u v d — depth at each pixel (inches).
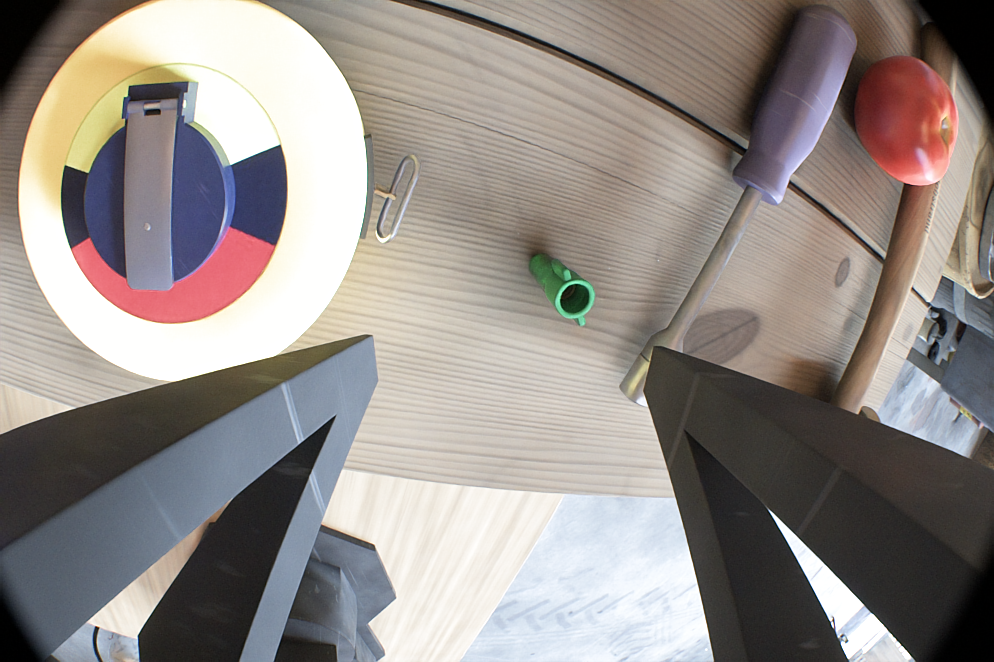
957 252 15.15
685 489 2.69
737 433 2.13
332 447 2.83
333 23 4.83
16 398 10.52
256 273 4.98
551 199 6.57
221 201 4.24
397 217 5.35
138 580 15.19
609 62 5.81
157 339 4.98
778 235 7.73
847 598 144.48
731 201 7.20
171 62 3.65
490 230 6.59
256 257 4.90
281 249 4.94
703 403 2.51
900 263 7.82
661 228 7.15
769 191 6.19
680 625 91.83
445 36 5.23
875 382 10.94
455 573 18.27
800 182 7.37
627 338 7.94
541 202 6.56
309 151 4.54
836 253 8.30
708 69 6.06
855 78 6.51
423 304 6.87
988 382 27.49
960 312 24.68
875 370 8.83
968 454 125.47
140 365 5.06
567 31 5.48
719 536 2.23
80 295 4.43
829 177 7.42
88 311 4.55
